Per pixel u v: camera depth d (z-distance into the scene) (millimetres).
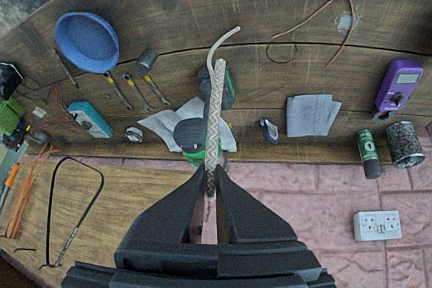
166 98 519
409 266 386
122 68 428
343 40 286
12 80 398
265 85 432
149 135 720
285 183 610
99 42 341
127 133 664
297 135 567
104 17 303
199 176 106
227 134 643
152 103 545
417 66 255
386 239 450
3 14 927
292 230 59
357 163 558
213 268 53
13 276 543
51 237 639
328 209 542
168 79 453
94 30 314
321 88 405
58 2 263
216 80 119
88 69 381
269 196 601
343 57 318
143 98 524
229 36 331
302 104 451
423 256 388
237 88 455
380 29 243
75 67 426
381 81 339
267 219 66
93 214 651
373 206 508
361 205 518
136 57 396
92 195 692
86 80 471
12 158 1614
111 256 561
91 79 467
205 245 53
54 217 682
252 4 267
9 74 392
